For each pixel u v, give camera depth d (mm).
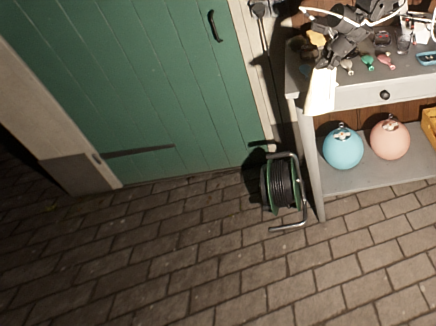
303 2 1228
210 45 1257
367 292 1102
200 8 1168
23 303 1179
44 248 1358
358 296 1093
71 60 1197
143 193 1567
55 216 1492
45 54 1169
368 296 1091
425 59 1027
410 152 1440
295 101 948
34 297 1192
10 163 1847
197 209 1461
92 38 1162
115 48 1198
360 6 706
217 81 1357
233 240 1309
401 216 1359
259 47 1296
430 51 1050
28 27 1109
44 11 1088
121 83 1284
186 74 1311
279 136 1587
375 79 939
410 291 1097
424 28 1088
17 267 1298
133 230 1387
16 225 1471
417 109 1664
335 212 1399
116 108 1346
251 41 1274
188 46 1243
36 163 1828
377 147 1342
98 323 1094
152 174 1599
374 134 1363
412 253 1213
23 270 1284
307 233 1316
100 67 1232
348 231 1315
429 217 1345
